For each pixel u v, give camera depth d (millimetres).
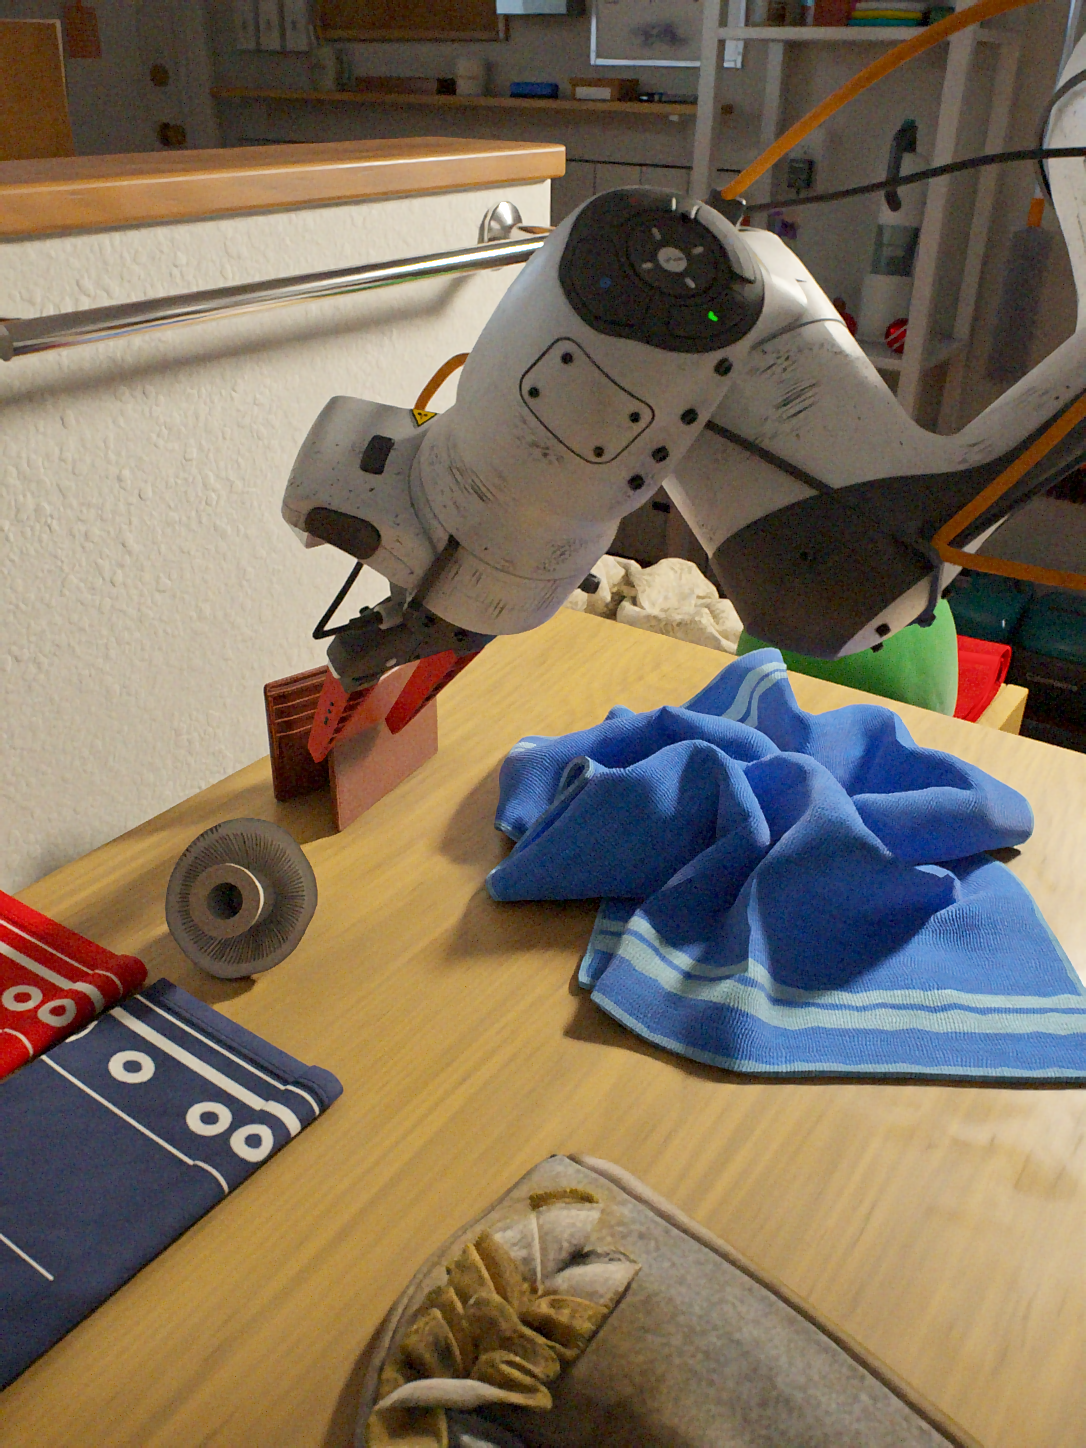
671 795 638
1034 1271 455
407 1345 392
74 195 572
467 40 2885
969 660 1104
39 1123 496
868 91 2441
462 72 2833
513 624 521
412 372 821
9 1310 424
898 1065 542
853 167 2513
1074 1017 571
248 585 752
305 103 3239
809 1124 516
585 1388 395
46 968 583
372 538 499
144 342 641
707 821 643
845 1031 560
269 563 761
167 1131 495
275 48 3183
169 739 734
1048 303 2403
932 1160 500
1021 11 2201
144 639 697
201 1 3257
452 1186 485
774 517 461
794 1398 389
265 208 668
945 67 2347
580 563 493
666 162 2736
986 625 2421
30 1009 558
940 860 669
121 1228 450
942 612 1001
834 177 2542
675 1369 398
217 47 3335
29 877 677
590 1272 420
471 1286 412
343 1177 488
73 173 600
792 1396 389
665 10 2601
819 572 453
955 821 660
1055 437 444
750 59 2547
